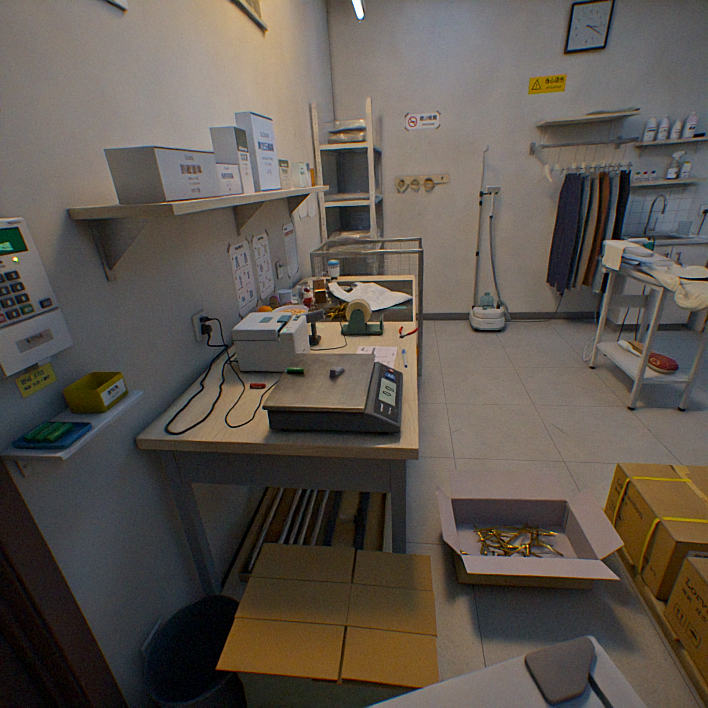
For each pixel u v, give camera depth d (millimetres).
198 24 1364
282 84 2235
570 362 3284
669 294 3597
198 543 1213
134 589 1052
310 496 1731
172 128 1210
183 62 1272
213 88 1460
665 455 2182
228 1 1587
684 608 1242
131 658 1048
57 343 781
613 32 3238
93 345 911
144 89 1087
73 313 858
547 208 3815
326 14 3387
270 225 2053
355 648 828
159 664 1094
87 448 896
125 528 1016
